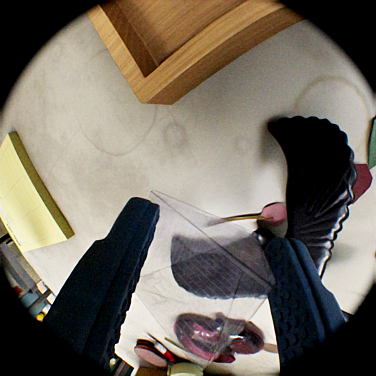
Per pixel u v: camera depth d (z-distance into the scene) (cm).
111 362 198.3
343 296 12.8
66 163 16.6
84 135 14.6
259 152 10.9
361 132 8.7
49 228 20.3
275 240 6.7
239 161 11.5
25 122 16.6
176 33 8.9
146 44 9.6
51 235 20.8
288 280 5.3
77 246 21.8
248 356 20.3
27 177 17.9
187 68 7.3
